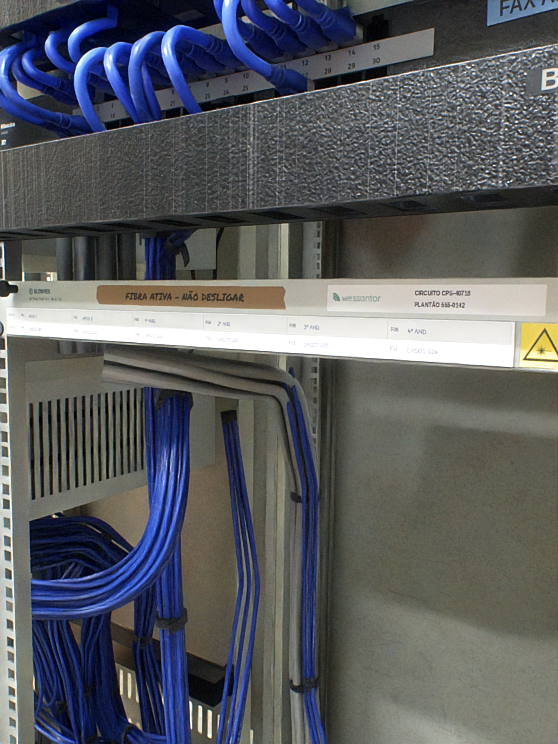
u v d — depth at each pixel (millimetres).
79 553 876
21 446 579
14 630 552
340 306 351
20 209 395
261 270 1098
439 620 971
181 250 661
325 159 278
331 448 1040
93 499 809
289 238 912
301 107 283
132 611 1346
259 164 297
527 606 898
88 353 639
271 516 1062
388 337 334
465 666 955
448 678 971
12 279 560
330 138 276
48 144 376
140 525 1312
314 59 349
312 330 359
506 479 900
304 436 790
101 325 453
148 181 336
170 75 318
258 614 1162
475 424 917
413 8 318
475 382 913
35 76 400
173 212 328
